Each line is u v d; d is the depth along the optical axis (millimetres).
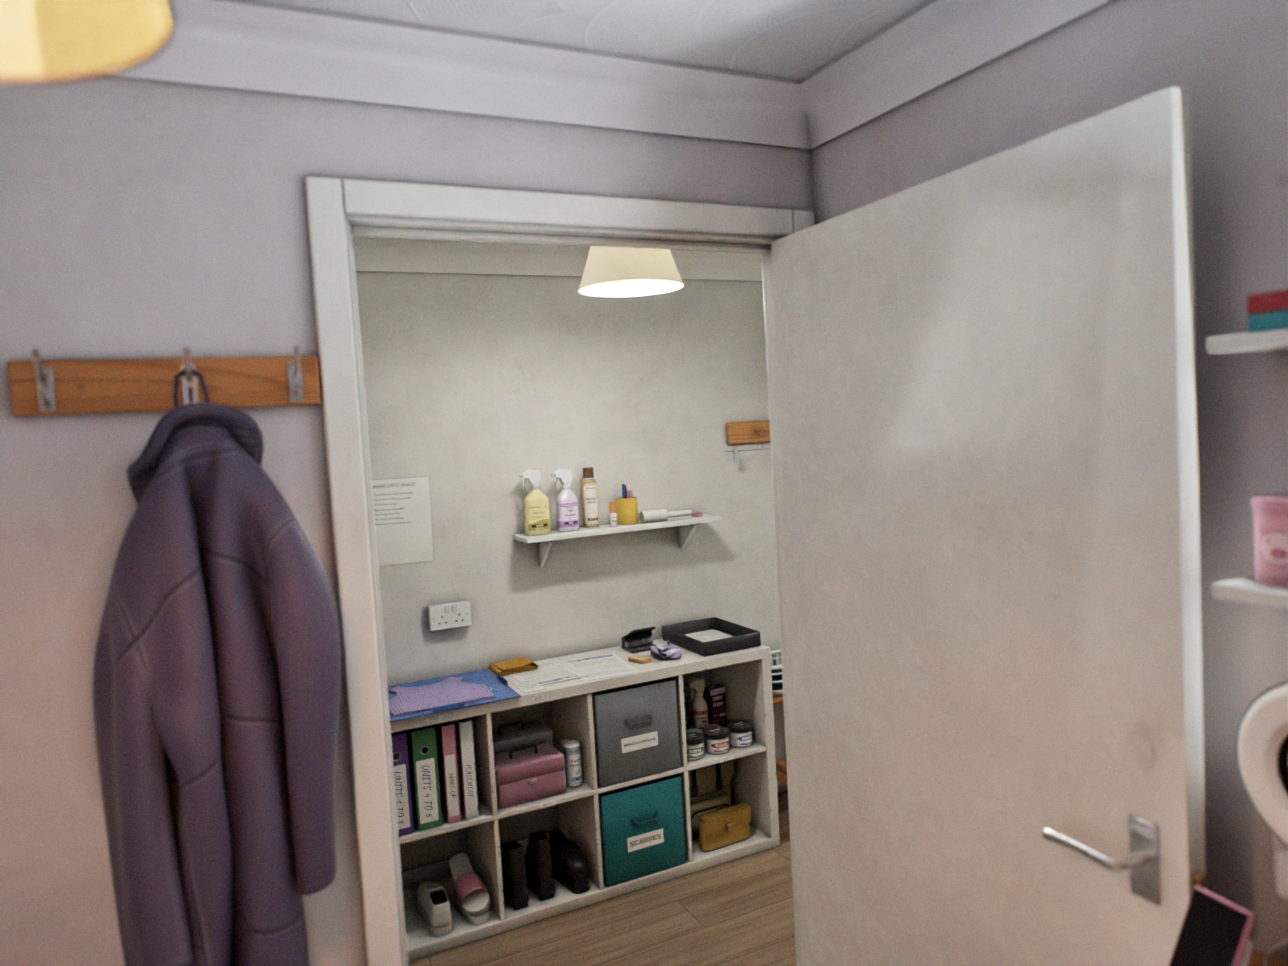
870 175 1785
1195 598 1132
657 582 3568
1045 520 1303
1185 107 1095
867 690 1718
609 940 2816
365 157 1528
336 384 1502
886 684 1664
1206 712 1259
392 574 3102
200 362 1409
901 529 1592
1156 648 1158
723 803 3420
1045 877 1355
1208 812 1267
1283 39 1105
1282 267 1126
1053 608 1302
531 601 3333
